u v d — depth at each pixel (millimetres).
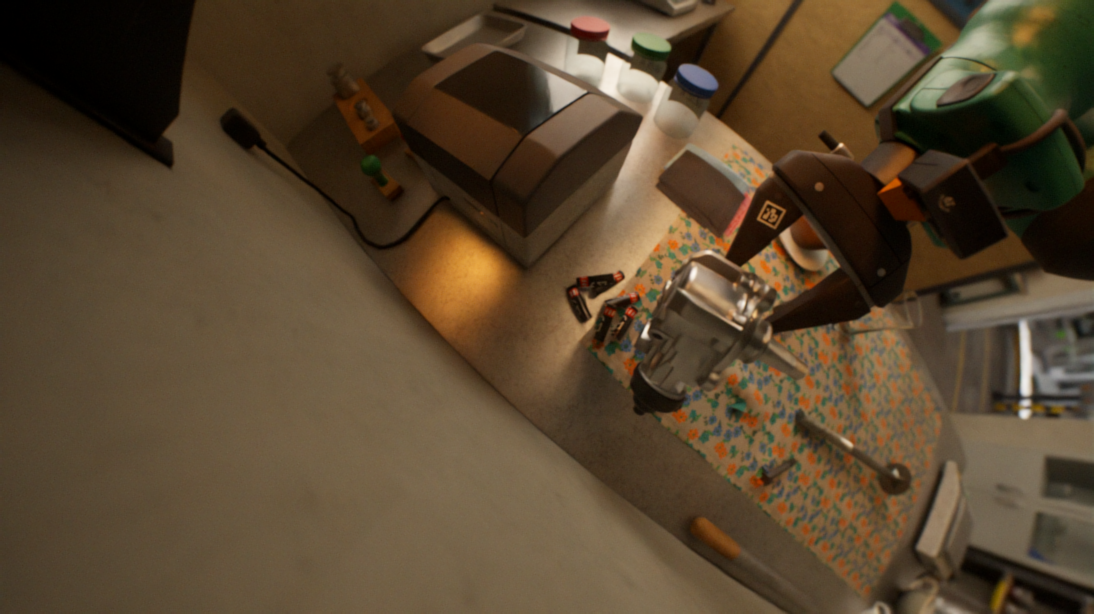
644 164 399
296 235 162
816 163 114
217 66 224
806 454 300
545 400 327
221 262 68
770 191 143
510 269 361
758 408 310
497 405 271
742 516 286
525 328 345
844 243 118
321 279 149
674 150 408
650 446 314
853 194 104
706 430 315
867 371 324
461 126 209
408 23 443
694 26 537
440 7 458
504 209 238
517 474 152
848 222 112
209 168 93
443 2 450
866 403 311
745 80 859
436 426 129
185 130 85
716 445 311
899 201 78
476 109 203
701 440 313
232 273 71
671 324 189
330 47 364
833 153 110
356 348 125
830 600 230
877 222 99
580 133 196
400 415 109
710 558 274
